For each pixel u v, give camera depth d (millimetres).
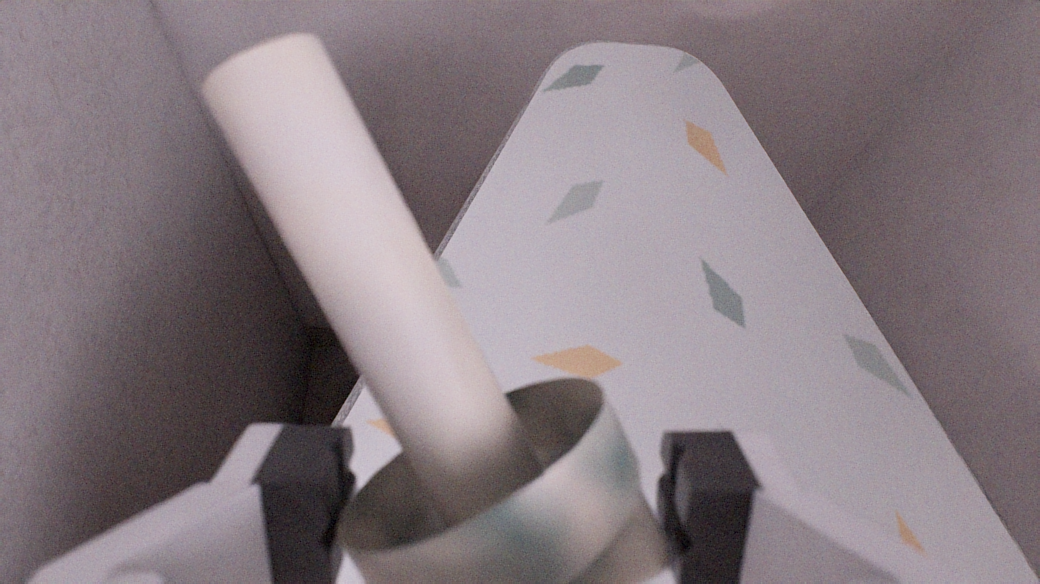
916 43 587
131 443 572
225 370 785
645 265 340
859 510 298
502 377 310
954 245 568
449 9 568
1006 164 517
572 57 393
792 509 87
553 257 338
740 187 365
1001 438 506
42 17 425
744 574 95
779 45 593
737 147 376
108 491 539
